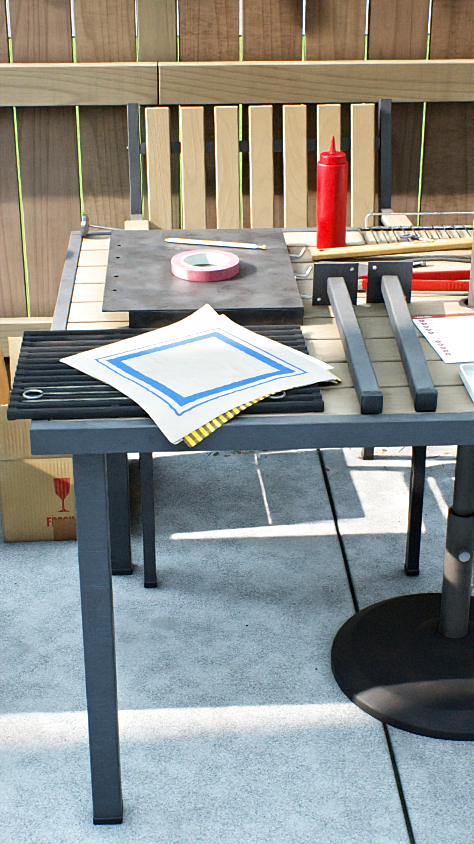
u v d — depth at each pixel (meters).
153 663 2.529
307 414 1.826
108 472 2.713
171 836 2.108
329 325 2.133
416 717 2.339
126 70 2.965
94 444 1.795
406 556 2.813
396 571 2.830
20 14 2.941
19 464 2.860
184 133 2.881
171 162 3.096
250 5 2.959
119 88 2.981
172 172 3.106
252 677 2.489
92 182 3.106
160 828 2.124
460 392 1.893
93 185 3.109
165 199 2.906
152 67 2.965
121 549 2.790
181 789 2.208
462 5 2.985
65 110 3.034
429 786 2.215
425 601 2.637
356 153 2.921
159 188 2.900
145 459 2.648
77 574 2.818
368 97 3.018
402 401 1.865
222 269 2.226
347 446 1.817
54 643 2.588
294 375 1.896
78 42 2.972
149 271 2.276
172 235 2.463
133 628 2.635
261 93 3.002
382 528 2.996
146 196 3.126
